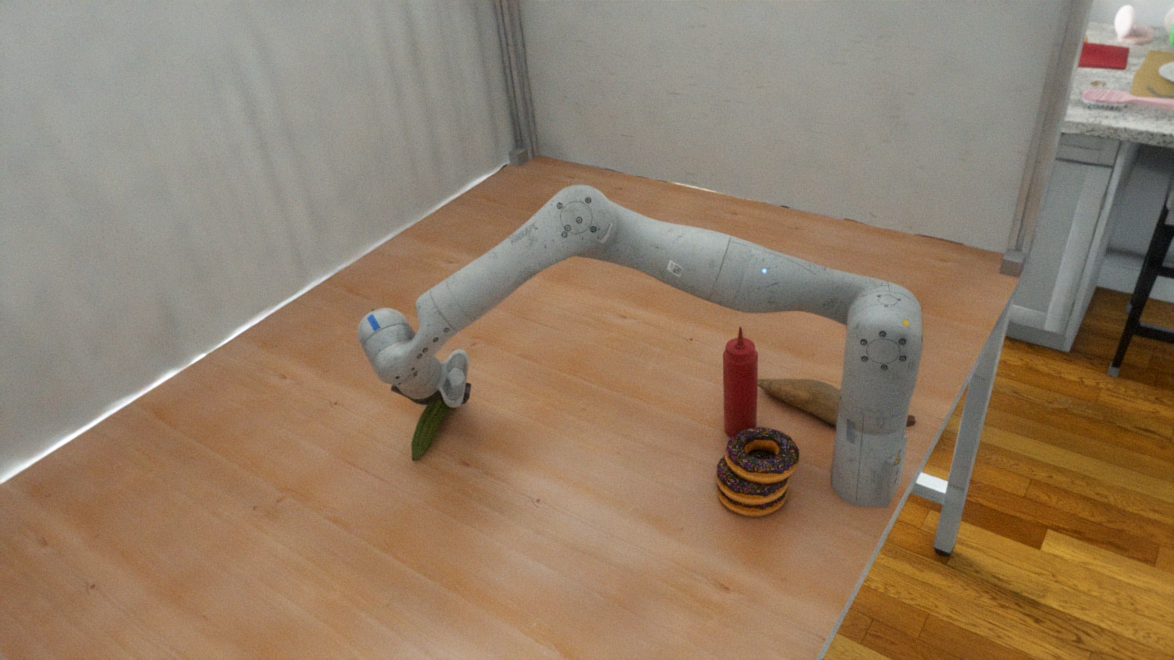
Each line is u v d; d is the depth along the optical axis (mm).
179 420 1553
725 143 1980
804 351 1537
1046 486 2354
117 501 1395
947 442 2526
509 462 1379
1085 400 2612
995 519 2279
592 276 1814
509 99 2256
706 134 2003
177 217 1591
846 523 1211
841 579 1136
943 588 2123
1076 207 2480
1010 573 2139
